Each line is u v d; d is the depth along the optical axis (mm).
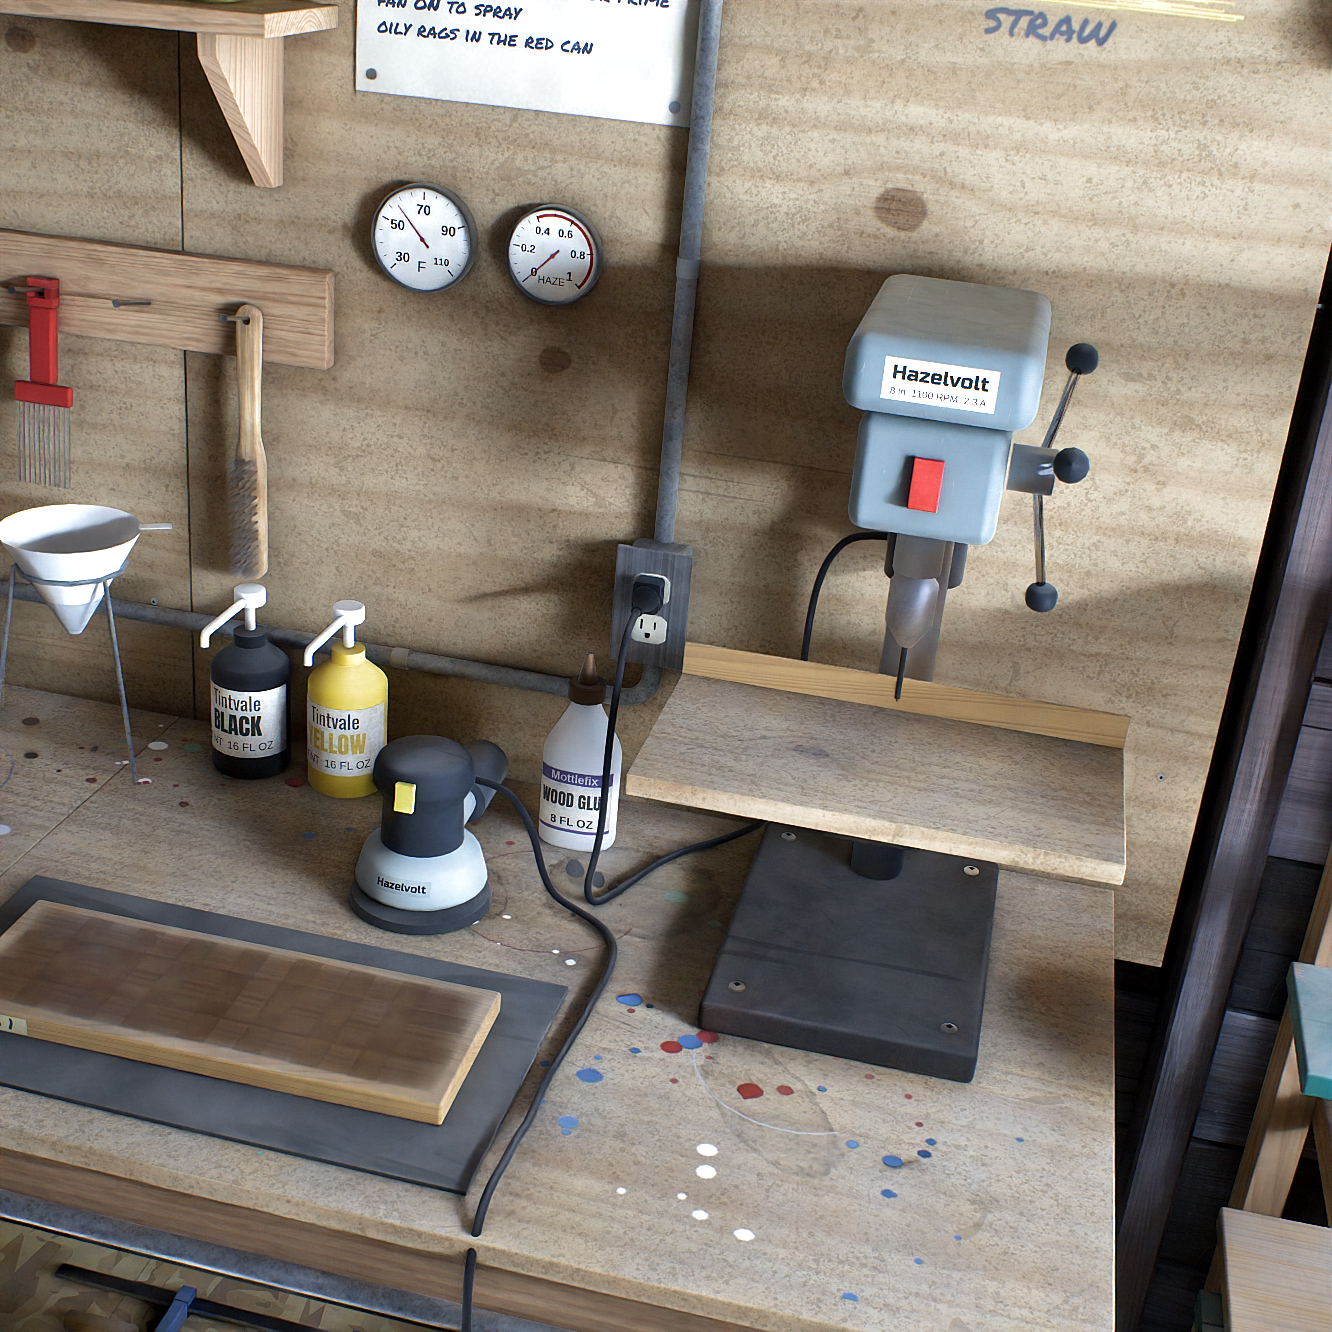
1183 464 1495
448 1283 1214
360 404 1645
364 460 1667
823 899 1542
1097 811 1365
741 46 1443
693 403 1572
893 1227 1210
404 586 1709
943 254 1472
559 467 1625
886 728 1468
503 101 1502
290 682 1708
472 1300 1215
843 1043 1371
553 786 1616
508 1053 1345
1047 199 1436
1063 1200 1249
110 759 1721
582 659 1697
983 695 1480
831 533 1590
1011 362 1220
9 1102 1248
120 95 1579
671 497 1593
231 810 1651
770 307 1522
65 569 1590
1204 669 1561
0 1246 1965
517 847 1635
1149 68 1379
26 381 1674
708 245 1513
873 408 1256
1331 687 1646
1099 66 1387
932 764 1415
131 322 1645
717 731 1436
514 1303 1207
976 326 1286
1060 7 1376
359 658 1657
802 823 1338
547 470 1629
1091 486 1520
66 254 1632
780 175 1477
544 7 1463
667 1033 1392
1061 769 1426
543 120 1503
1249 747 1582
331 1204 1184
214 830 1616
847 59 1428
